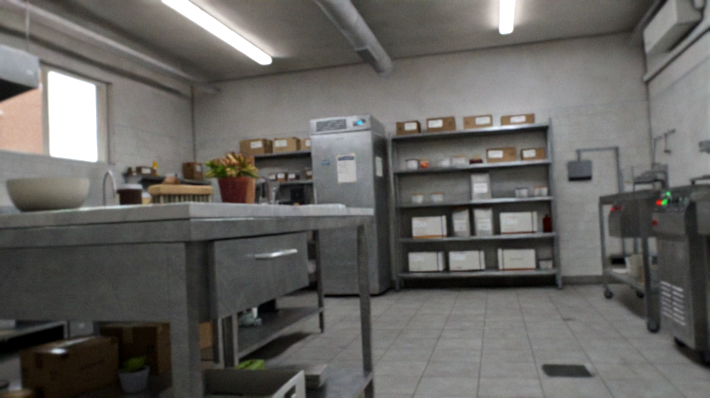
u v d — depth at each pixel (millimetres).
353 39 4919
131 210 987
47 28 4923
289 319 3667
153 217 975
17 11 4180
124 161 5884
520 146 6229
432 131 6181
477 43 6185
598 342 3393
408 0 4855
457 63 6435
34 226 1045
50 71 5071
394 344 3645
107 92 5781
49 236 1031
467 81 6402
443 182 6445
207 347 2928
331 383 2173
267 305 3969
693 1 4269
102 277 1113
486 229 6036
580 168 6019
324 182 6037
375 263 5873
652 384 2533
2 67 3710
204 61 6349
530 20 5506
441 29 5661
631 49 5951
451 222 6245
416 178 6527
